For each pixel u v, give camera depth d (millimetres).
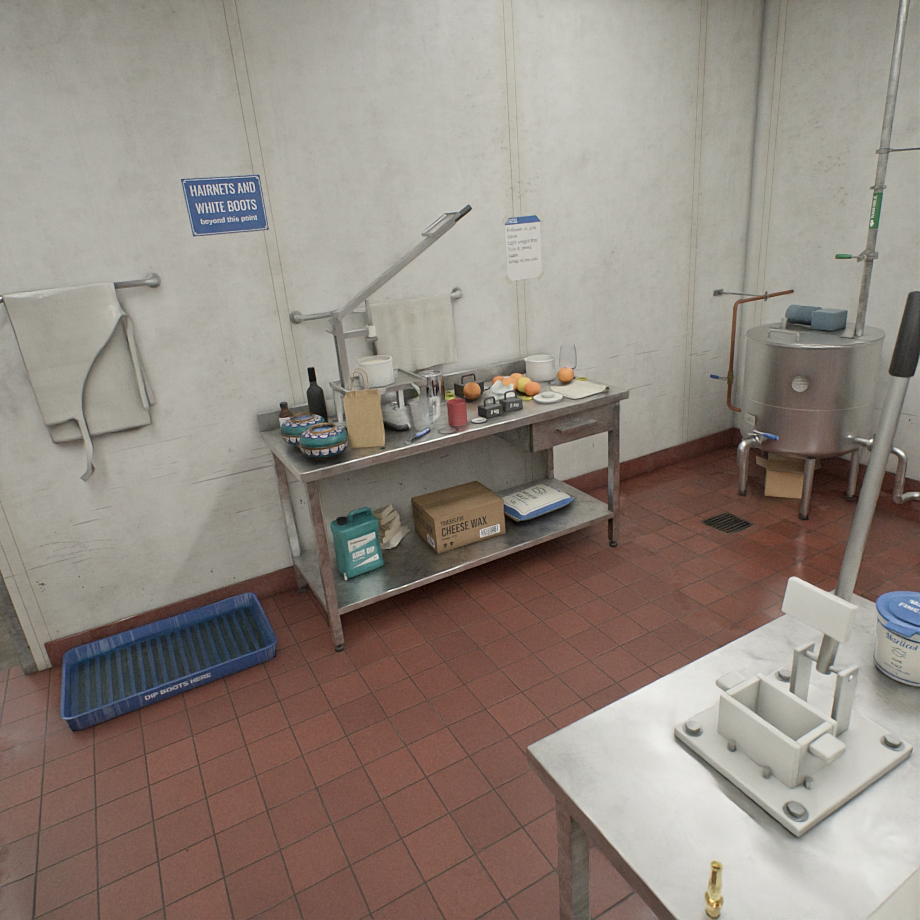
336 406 2897
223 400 2813
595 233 3495
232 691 2540
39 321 2351
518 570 3203
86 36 2253
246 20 2465
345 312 2660
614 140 3389
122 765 2231
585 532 3509
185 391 2729
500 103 3037
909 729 1023
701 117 3617
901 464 3104
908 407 3455
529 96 3096
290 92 2604
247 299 2745
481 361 3377
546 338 3533
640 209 3593
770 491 3721
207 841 1928
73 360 2432
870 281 3129
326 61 2635
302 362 2931
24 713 2518
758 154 3851
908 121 3139
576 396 2987
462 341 3291
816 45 3422
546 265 3403
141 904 1764
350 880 1780
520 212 3245
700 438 4340
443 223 2768
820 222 3627
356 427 2556
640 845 878
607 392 3030
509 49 2985
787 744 905
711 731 1031
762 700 1033
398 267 2715
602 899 1677
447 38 2839
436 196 3014
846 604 901
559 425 2927
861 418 3254
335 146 2742
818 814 883
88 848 1939
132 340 2522
